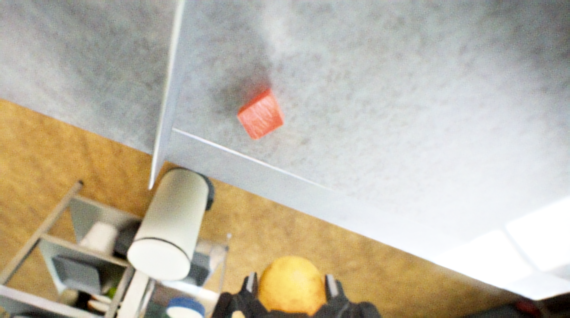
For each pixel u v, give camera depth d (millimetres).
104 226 1696
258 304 220
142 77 277
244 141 310
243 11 218
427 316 2054
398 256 1599
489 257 367
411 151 278
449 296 1798
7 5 252
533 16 186
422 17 199
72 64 282
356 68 232
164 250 1066
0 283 1173
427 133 261
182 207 1223
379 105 251
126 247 1134
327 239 1615
